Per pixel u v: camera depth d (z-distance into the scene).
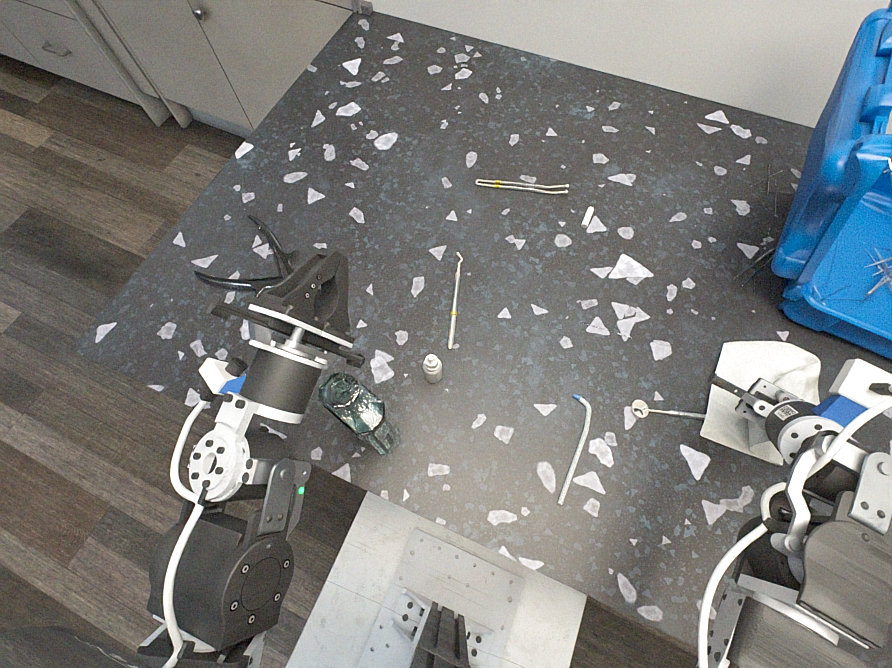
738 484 0.547
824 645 0.298
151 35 1.488
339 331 0.394
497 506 0.540
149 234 1.697
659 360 0.615
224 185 0.751
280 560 0.349
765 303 0.650
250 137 0.796
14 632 0.175
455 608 0.774
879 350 0.591
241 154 0.779
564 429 0.577
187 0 1.286
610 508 0.537
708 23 0.723
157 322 0.646
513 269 0.677
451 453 0.566
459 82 0.850
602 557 0.516
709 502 0.539
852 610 0.297
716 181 0.745
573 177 0.751
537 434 0.575
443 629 0.609
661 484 0.548
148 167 1.836
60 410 1.417
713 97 0.817
